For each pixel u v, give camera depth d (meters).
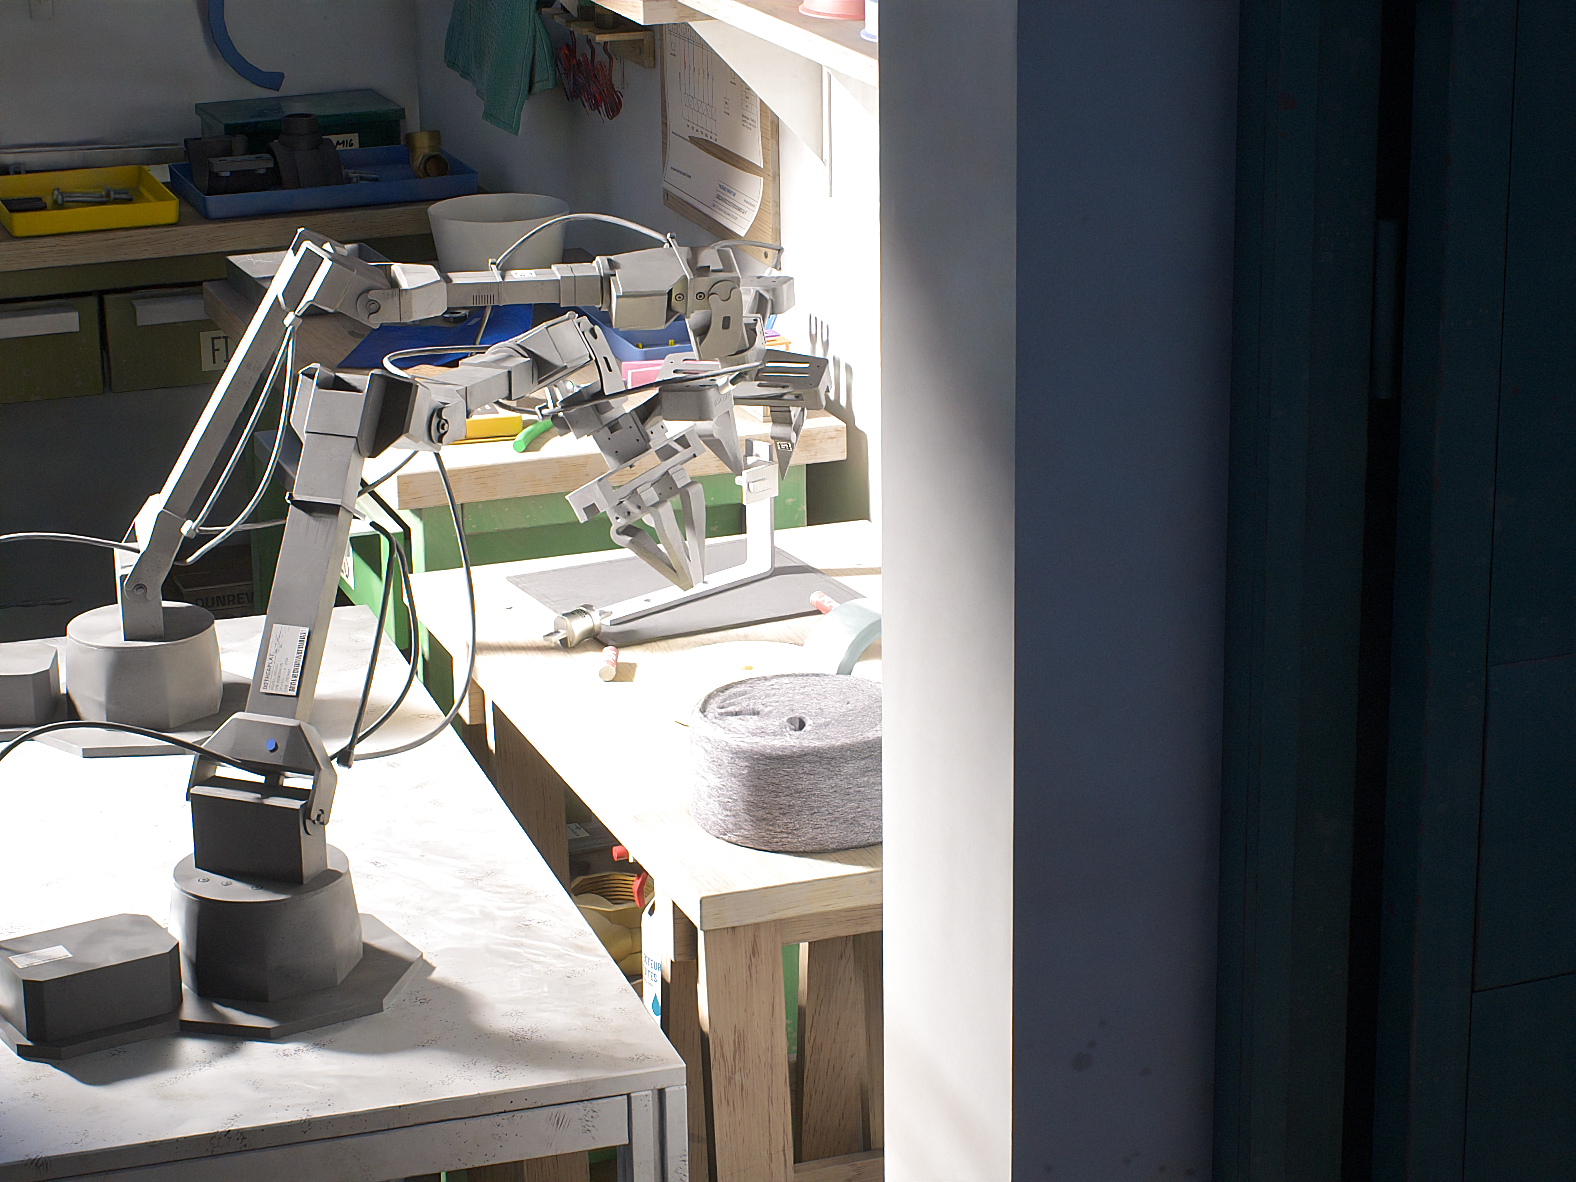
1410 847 2.119
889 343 2.202
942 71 2.076
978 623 2.123
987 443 2.079
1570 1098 2.205
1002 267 2.029
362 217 4.483
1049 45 1.981
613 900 4.009
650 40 3.994
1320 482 2.076
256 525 3.111
